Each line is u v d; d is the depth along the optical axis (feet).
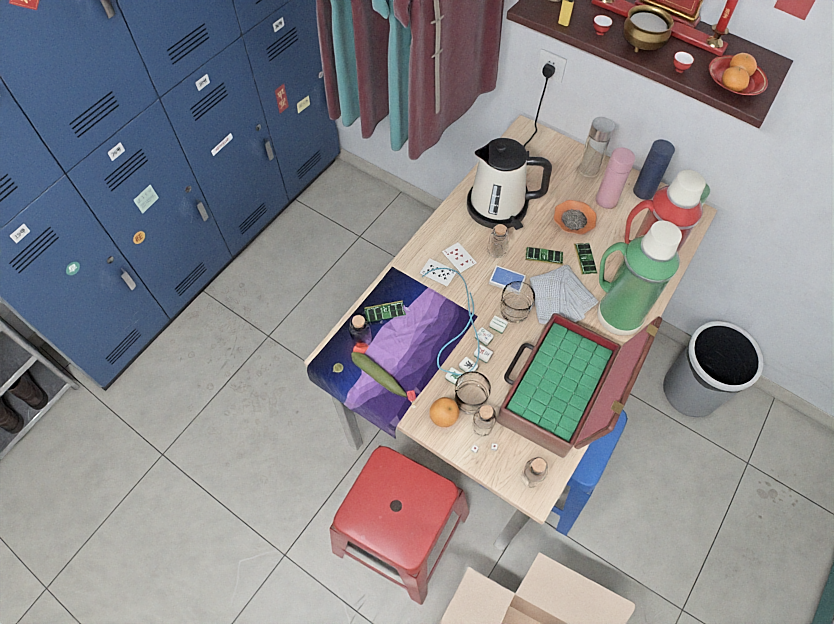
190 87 5.961
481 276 5.408
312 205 8.930
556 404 4.566
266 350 7.743
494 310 5.234
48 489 6.814
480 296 5.305
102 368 6.962
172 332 7.874
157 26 5.235
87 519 6.651
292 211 8.875
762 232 5.727
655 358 7.676
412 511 5.301
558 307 5.136
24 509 6.688
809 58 4.255
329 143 8.688
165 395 7.429
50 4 4.280
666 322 7.639
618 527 6.633
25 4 4.110
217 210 7.343
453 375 4.857
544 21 4.505
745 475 6.903
